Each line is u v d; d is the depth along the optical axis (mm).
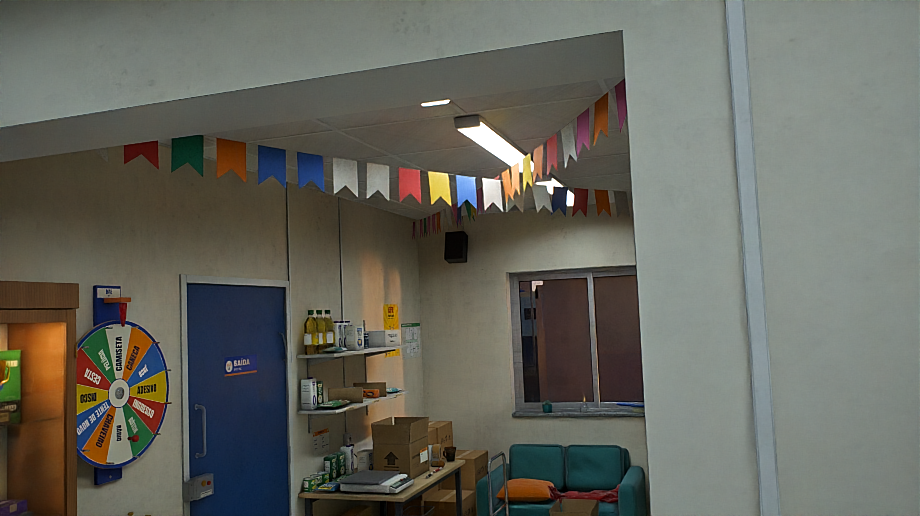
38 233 2974
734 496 928
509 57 1092
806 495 903
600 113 2647
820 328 909
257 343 4341
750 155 933
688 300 959
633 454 6098
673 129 976
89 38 1295
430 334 6710
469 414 6554
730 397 936
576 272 6451
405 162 4313
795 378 914
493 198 3814
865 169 903
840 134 914
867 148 903
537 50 1068
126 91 1263
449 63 1107
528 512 5557
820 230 915
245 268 4274
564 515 4988
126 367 3275
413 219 6738
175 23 1239
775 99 939
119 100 1266
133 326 3309
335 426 5147
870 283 894
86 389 3061
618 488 5656
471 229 6644
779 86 939
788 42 938
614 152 4299
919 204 883
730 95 956
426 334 6722
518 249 6499
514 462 6107
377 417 5780
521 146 4043
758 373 916
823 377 904
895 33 901
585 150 4212
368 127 3515
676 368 959
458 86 1219
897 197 890
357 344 5001
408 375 6406
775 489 903
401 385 6252
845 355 898
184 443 3682
